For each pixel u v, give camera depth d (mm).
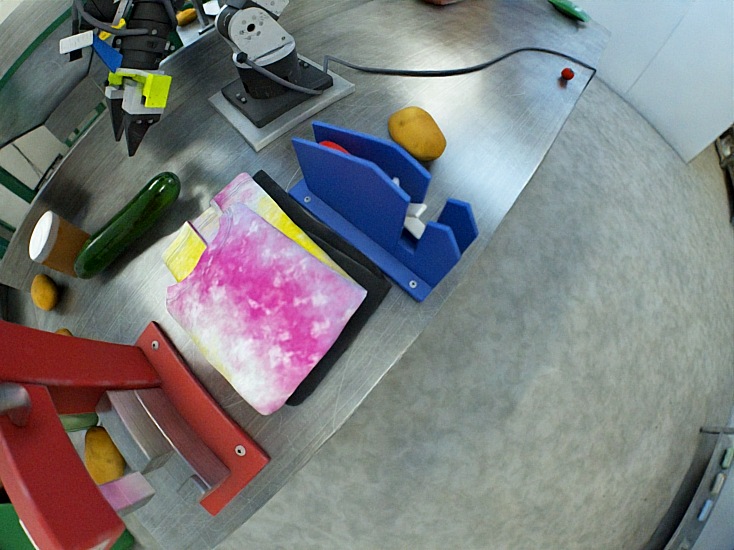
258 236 276
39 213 240
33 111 222
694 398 950
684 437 875
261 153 353
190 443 212
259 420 255
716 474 557
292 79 343
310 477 892
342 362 278
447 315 1099
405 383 1017
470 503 866
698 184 1525
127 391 190
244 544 761
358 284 284
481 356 1053
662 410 949
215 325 253
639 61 1322
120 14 115
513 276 1157
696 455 814
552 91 433
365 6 515
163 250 307
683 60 933
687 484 750
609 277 1174
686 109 1232
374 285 282
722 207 1496
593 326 1096
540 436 950
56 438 76
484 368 1039
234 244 285
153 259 303
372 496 877
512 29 519
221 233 297
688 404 943
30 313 971
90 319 272
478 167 355
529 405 993
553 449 929
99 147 298
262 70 287
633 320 1107
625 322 1104
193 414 241
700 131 1230
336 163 218
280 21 416
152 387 233
